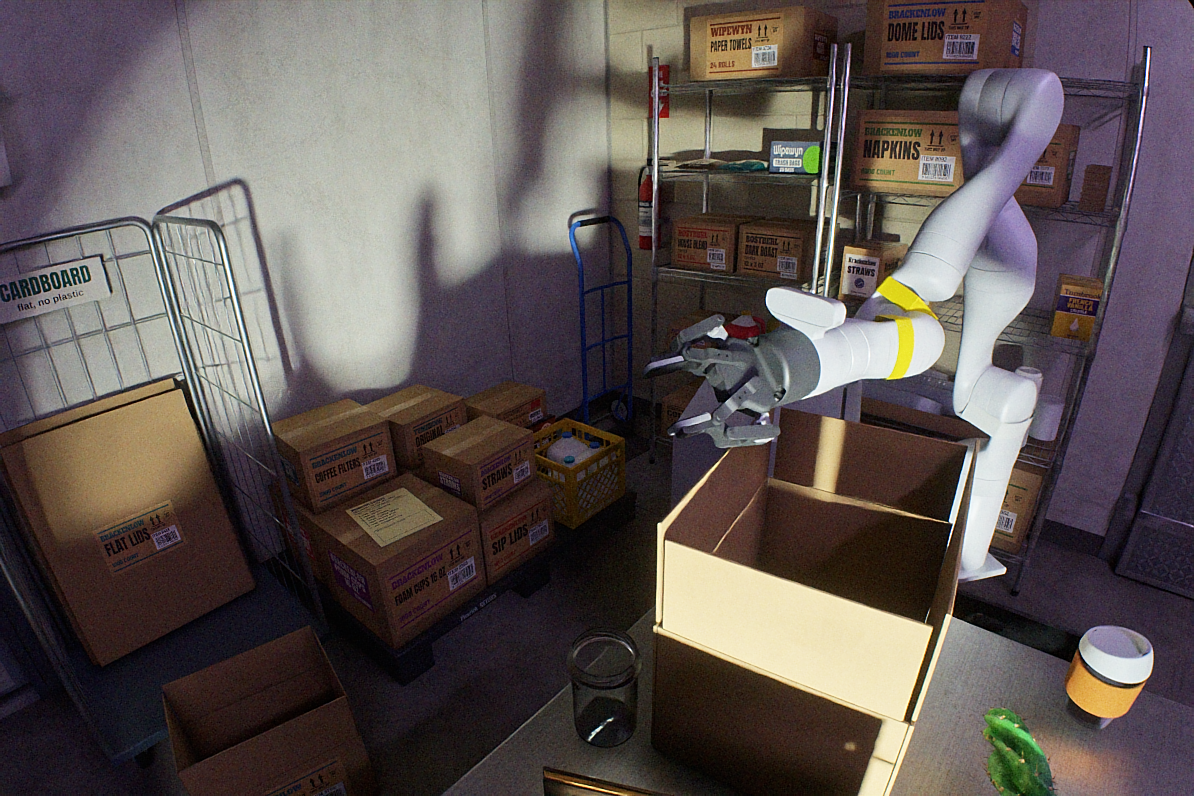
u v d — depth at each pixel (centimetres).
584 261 334.6
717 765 68.2
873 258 218.5
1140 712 71.0
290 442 202.4
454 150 256.4
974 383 89.3
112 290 177.1
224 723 157.9
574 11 283.3
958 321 243.4
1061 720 72.1
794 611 54.6
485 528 207.5
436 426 236.4
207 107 183.0
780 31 210.9
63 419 169.0
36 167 152.8
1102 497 226.5
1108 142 188.5
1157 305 194.6
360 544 185.6
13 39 137.2
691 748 69.5
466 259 275.9
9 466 156.3
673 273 326.5
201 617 201.0
